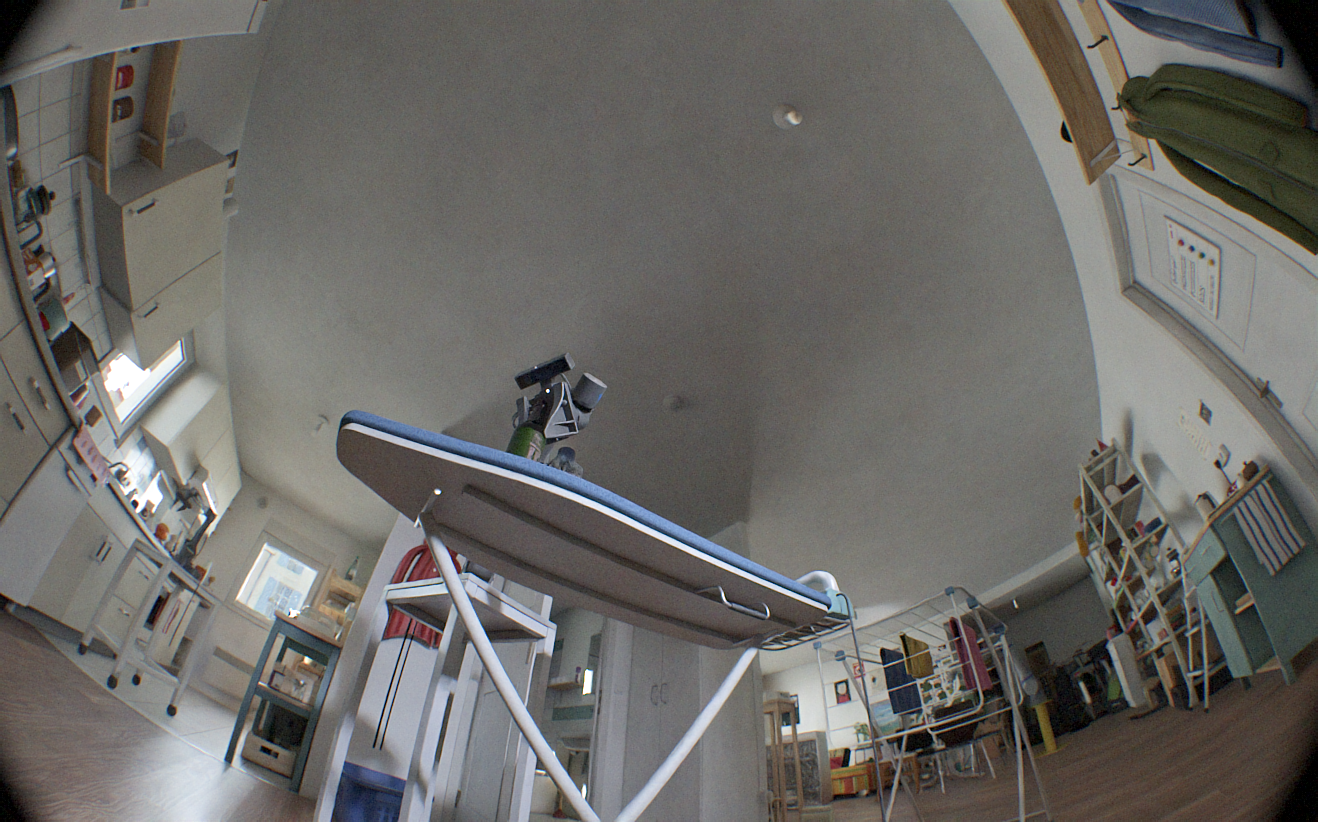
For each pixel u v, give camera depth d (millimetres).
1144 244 992
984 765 3103
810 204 1721
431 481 523
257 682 1215
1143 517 2166
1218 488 916
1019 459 2822
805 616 789
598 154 1623
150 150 725
